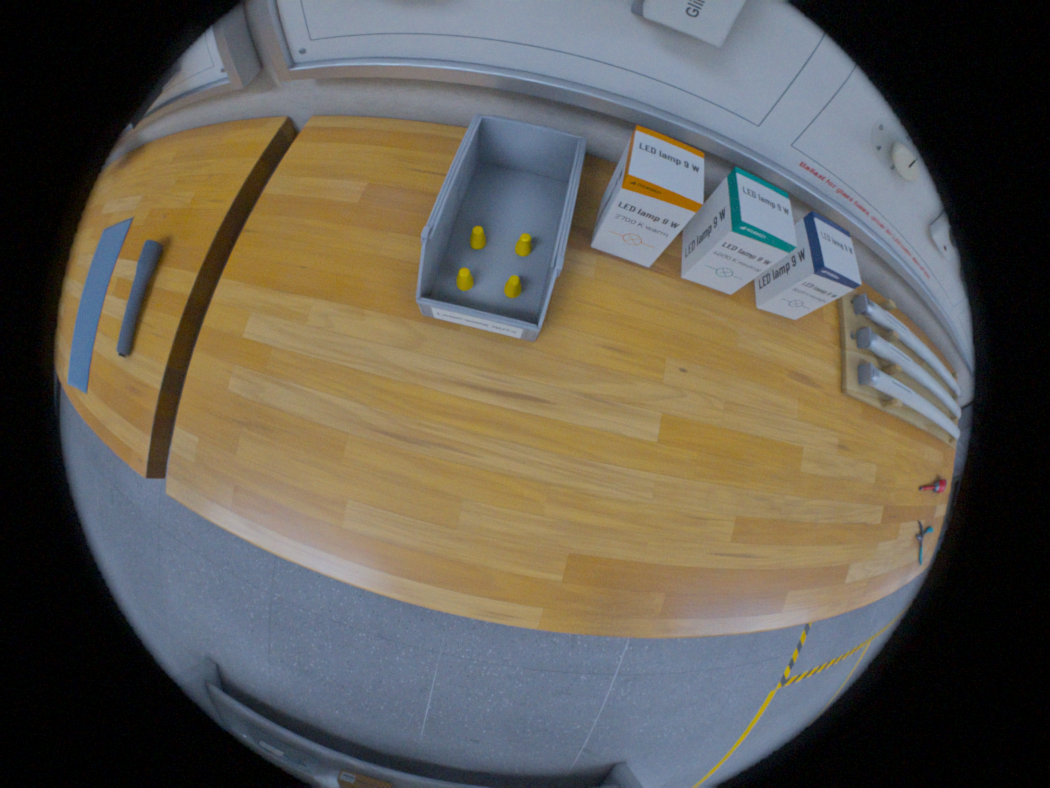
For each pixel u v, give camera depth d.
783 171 0.297
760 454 0.360
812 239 0.294
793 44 0.154
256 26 0.223
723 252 0.325
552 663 1.087
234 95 0.344
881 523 0.356
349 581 0.304
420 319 0.358
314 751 0.751
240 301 0.346
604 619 0.315
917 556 0.349
